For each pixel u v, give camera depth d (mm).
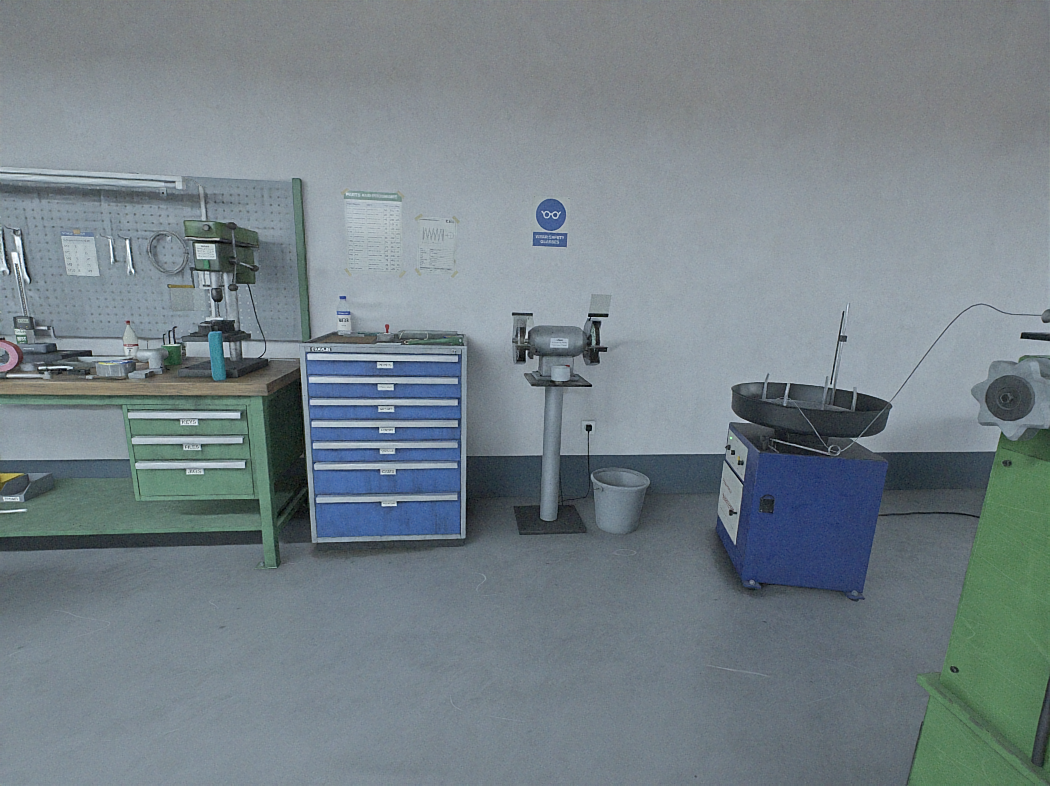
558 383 2426
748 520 2179
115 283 2541
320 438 2258
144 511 2362
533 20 2539
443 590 2125
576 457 3087
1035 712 536
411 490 2361
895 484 3398
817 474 2079
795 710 1565
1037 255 3147
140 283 2554
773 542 2167
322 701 1543
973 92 2876
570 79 2618
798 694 1628
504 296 2823
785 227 2922
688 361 3034
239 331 2256
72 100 2389
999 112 2919
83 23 2328
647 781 1323
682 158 2770
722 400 3116
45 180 2220
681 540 2619
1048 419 483
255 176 2548
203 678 1618
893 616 2045
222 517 2326
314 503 2321
